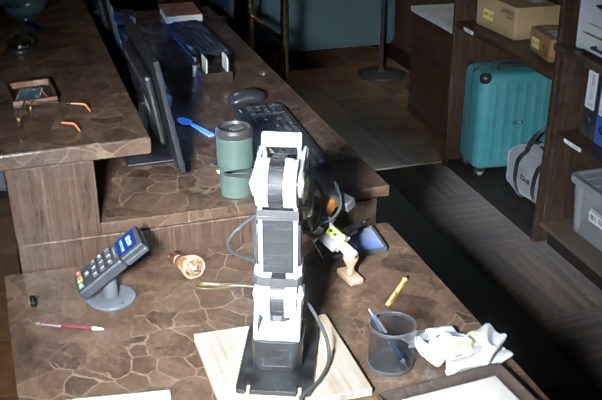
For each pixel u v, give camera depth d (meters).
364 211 2.151
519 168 3.889
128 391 1.584
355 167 2.230
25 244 1.919
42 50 2.468
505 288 3.365
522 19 3.715
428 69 4.716
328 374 1.611
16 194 1.860
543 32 3.528
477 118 4.033
